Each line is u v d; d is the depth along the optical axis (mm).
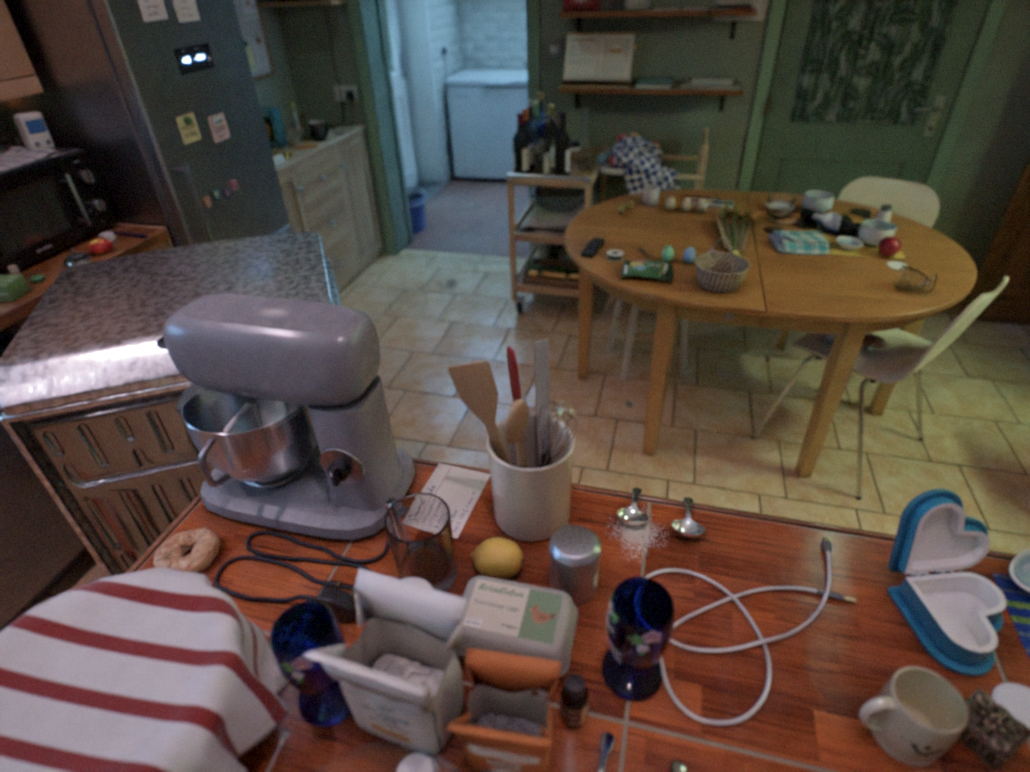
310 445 971
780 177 3234
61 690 625
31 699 617
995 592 787
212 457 902
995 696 712
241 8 3118
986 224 3096
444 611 647
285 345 791
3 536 1700
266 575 894
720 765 665
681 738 690
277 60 3455
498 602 765
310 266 1636
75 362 1305
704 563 887
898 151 3013
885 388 2467
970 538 812
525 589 779
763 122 3094
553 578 831
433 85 4892
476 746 624
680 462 2358
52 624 678
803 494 2198
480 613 753
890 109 2912
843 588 845
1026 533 2018
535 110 3029
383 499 957
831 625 799
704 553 902
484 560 852
